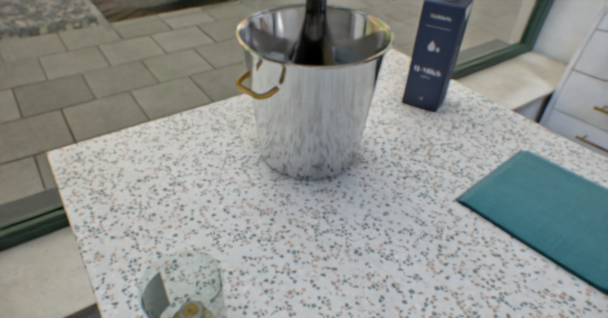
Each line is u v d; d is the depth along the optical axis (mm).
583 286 520
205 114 802
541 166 683
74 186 642
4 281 1036
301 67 503
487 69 1950
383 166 691
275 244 560
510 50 2010
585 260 540
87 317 1034
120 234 571
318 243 563
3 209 1231
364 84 554
